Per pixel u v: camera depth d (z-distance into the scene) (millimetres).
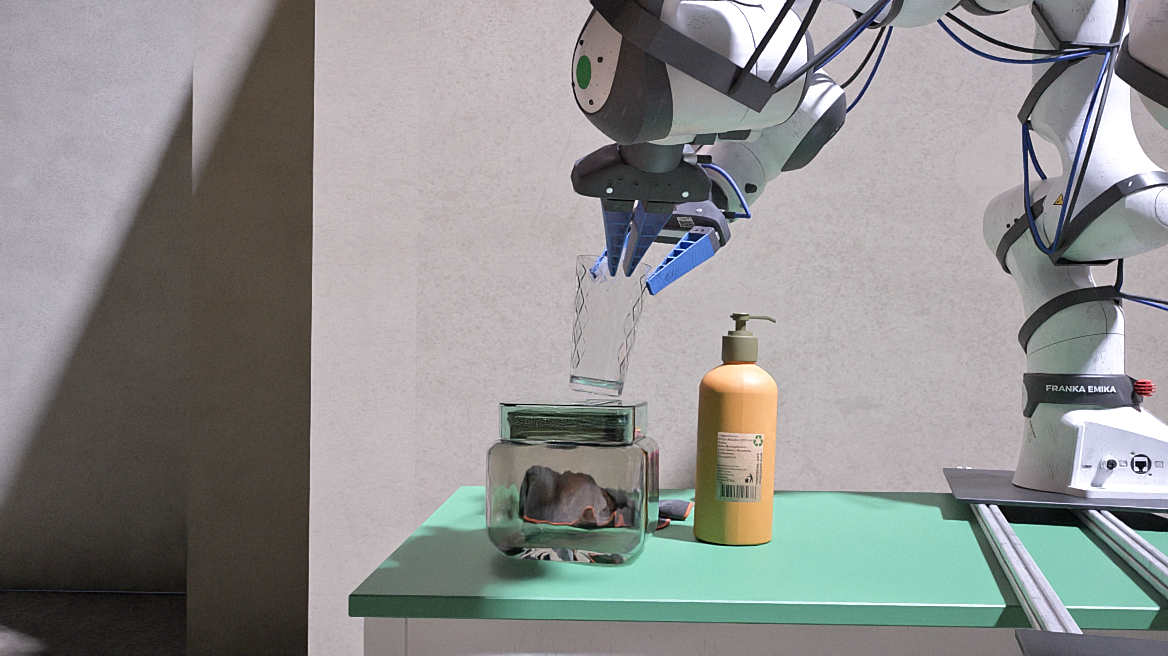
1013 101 1530
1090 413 1207
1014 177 1529
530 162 1548
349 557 1551
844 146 1536
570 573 886
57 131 4440
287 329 3168
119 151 4433
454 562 926
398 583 845
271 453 3167
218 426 3172
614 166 901
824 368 1534
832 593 825
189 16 4429
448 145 1551
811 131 1090
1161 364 1521
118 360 4426
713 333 1539
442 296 1550
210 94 3180
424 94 1553
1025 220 1269
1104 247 1192
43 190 4440
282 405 3167
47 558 4428
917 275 1532
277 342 3169
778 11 744
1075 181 1204
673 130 738
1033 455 1247
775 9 744
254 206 3174
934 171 1532
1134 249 1176
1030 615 736
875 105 1535
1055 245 1229
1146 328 1522
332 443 1553
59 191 4438
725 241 1082
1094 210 1177
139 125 4431
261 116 3175
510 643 813
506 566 911
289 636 3161
